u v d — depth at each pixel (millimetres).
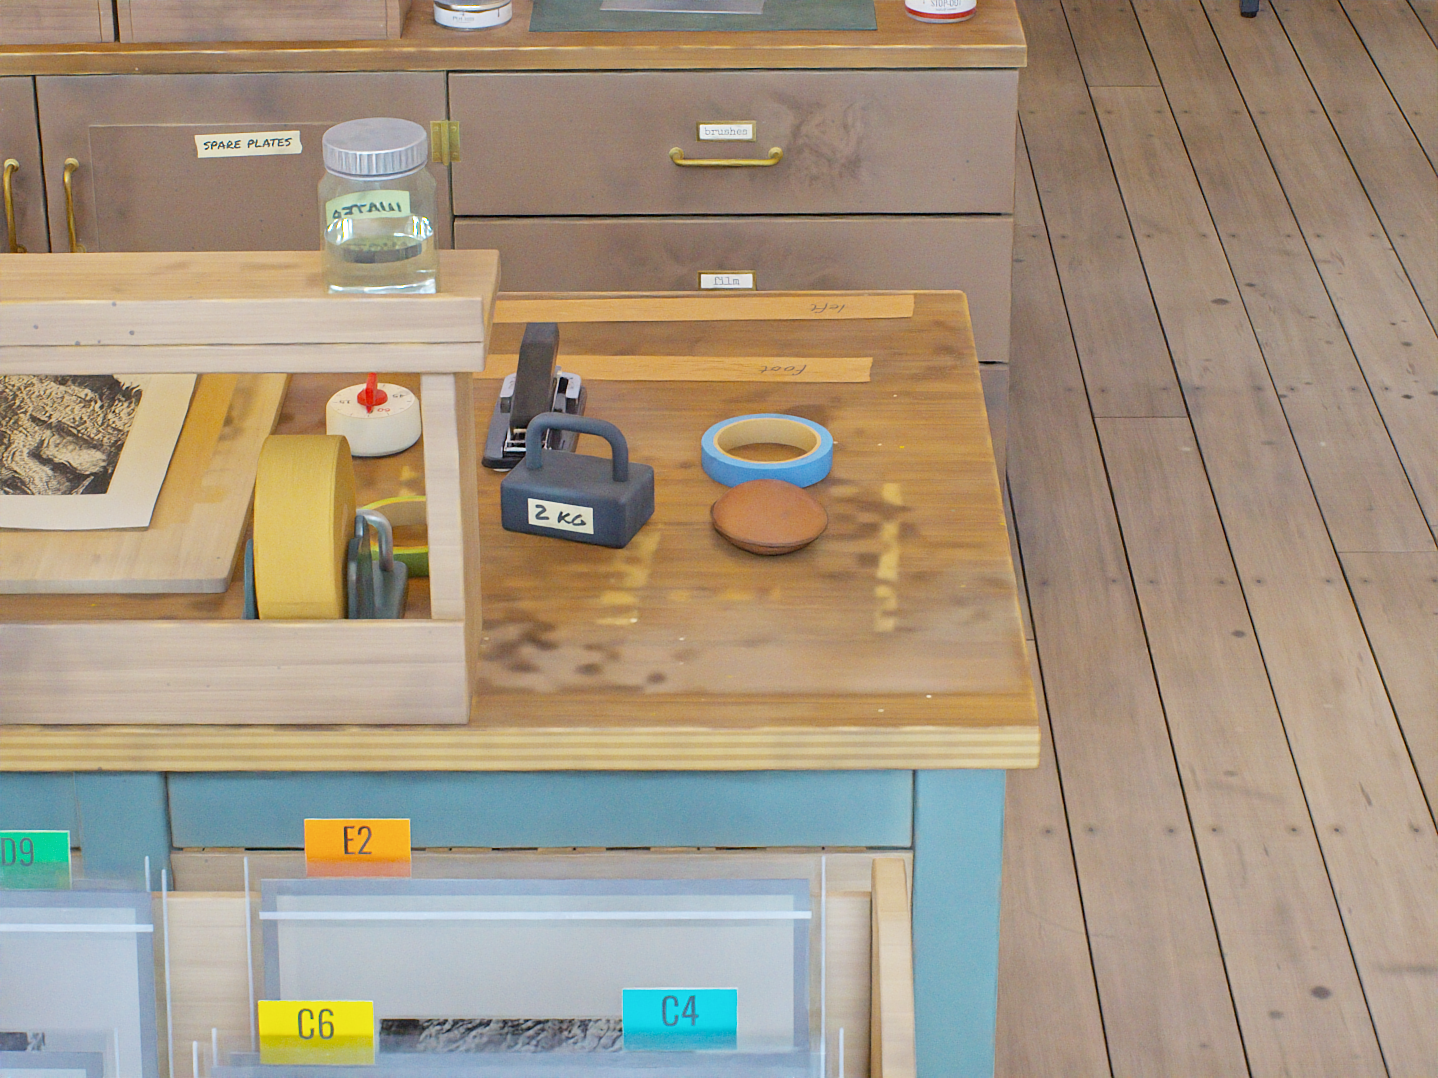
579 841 2221
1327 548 4386
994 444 4113
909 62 3885
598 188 3969
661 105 3923
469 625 2156
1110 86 6113
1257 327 5070
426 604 2302
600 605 2299
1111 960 3511
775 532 2348
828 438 2499
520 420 2490
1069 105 6013
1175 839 3729
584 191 3970
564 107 3924
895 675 2205
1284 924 3569
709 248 4002
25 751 2152
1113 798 3811
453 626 2115
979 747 2147
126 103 3923
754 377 2651
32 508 2412
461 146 3946
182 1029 1884
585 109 3925
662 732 2144
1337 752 3902
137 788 2187
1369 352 4979
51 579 2314
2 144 3946
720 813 2211
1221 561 4353
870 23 3941
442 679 2132
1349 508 4497
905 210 3979
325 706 2141
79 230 3994
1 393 2601
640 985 1869
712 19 3959
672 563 2356
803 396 2618
